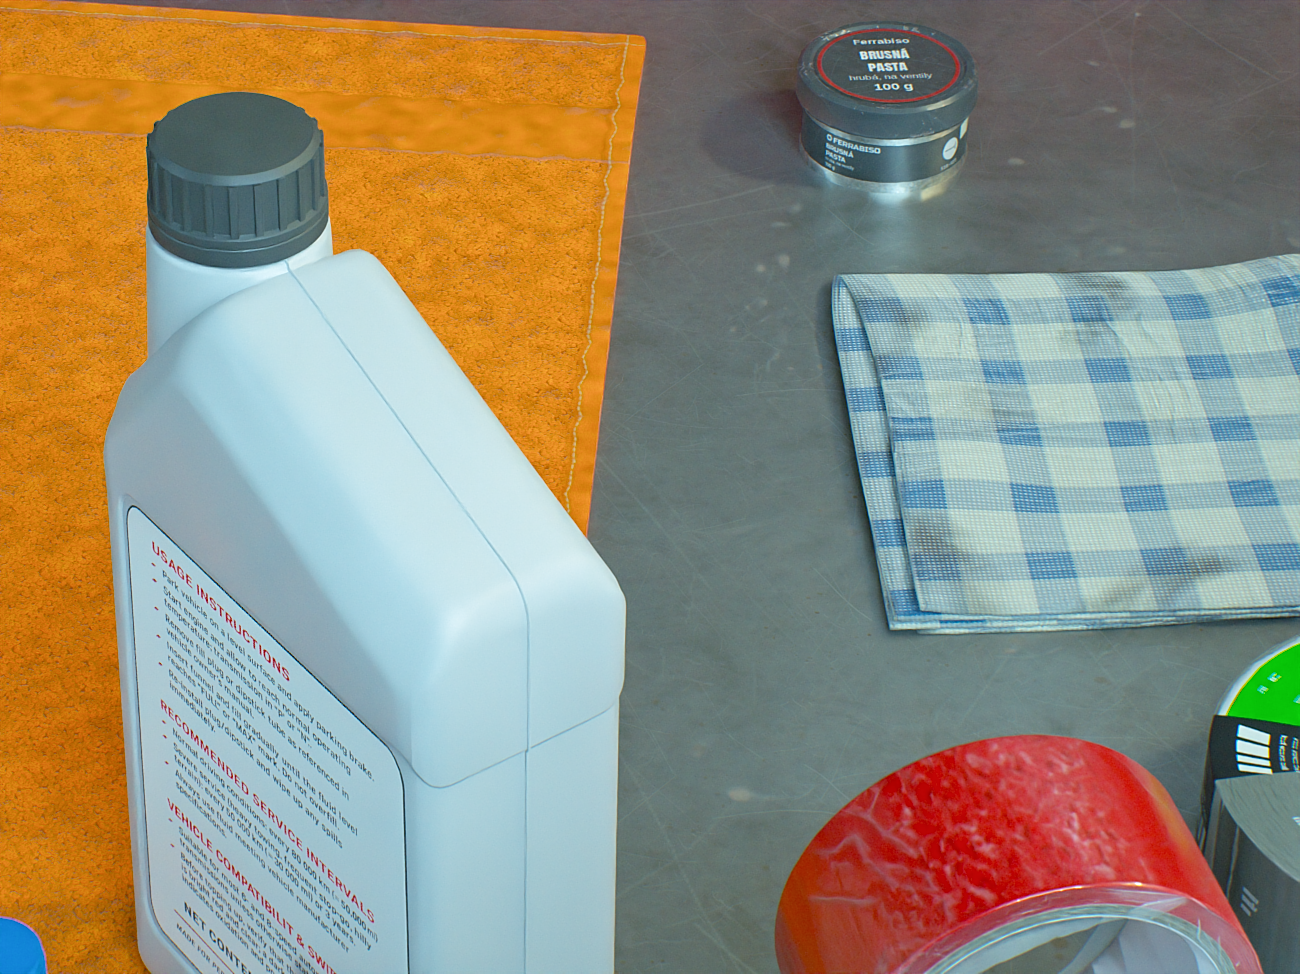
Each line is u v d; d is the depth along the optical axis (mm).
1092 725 1096
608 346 1253
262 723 894
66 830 1065
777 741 1093
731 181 1335
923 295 1262
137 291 1282
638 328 1263
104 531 1175
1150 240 1299
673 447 1209
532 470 850
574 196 1323
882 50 1339
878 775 1081
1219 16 1419
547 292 1275
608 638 847
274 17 1428
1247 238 1298
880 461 1191
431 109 1372
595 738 862
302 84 1388
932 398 1214
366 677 835
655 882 1047
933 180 1328
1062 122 1361
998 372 1228
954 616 1129
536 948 887
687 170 1342
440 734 830
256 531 858
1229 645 1123
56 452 1209
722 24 1423
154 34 1420
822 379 1237
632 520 1179
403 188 1330
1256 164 1336
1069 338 1242
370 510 833
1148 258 1290
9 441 1214
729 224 1313
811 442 1210
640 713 1105
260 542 858
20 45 1416
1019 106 1371
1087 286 1267
